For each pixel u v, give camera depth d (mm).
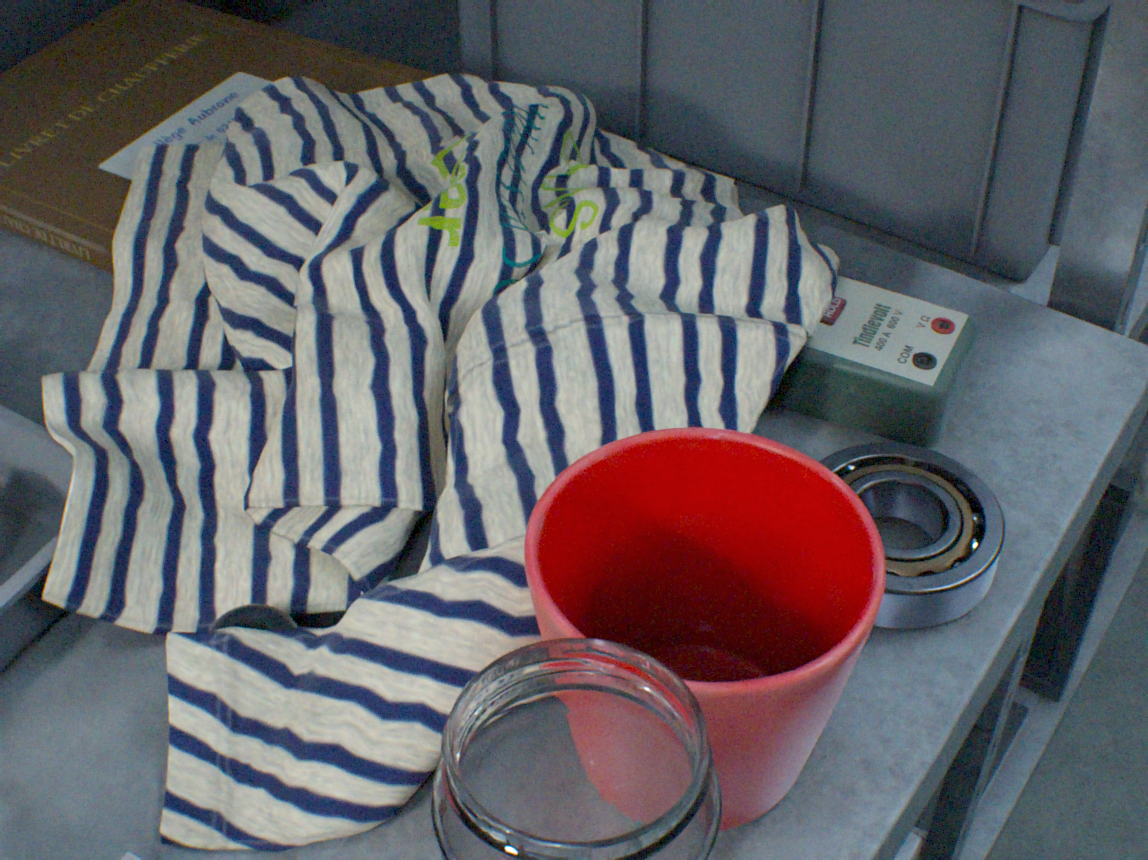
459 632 497
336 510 582
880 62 805
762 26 835
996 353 682
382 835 500
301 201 678
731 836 499
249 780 506
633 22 883
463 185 645
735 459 502
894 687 544
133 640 561
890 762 520
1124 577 1589
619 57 904
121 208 745
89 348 687
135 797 510
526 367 578
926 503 592
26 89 837
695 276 646
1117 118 660
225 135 794
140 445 590
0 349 688
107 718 534
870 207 864
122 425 589
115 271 711
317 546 570
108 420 586
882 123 827
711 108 888
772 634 531
